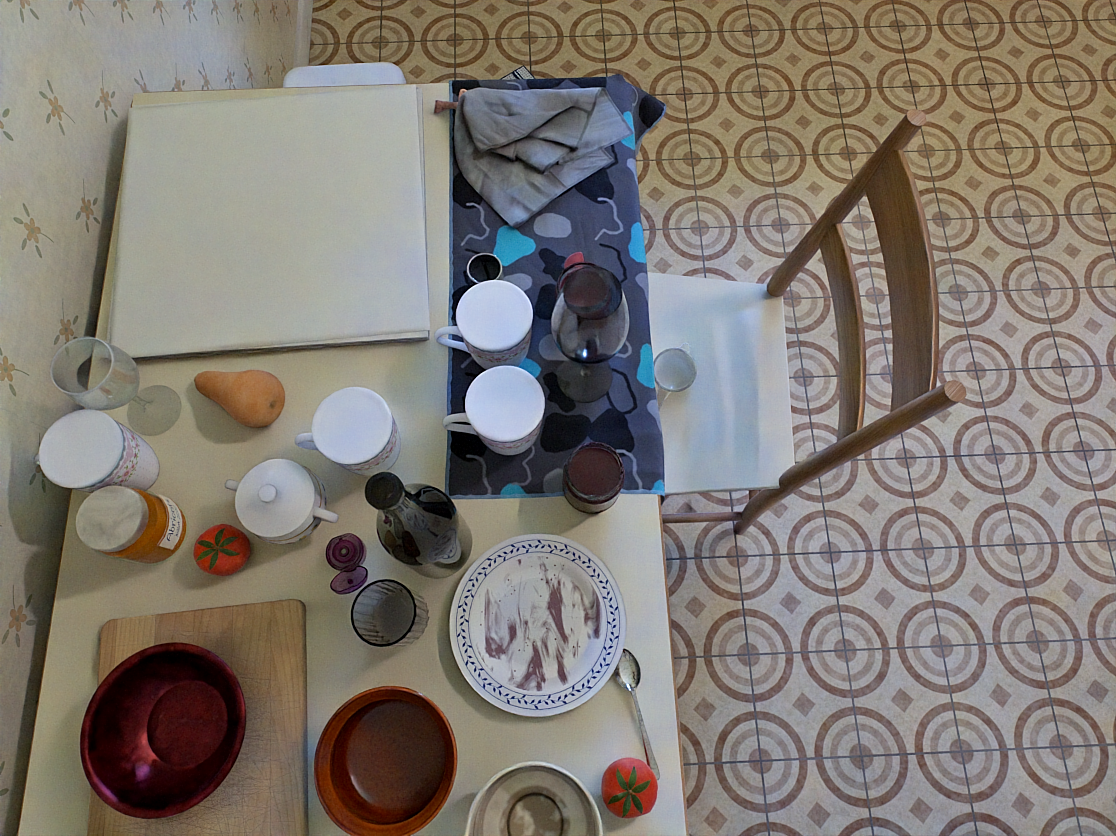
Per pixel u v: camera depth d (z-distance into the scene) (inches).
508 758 31.88
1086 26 81.07
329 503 35.18
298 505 32.14
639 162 75.66
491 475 35.57
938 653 61.41
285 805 30.67
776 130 76.88
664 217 73.74
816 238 44.24
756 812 57.82
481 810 29.97
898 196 36.52
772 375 49.39
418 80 78.64
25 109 35.38
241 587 34.00
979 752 59.16
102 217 41.31
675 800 31.41
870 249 72.73
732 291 51.24
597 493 32.37
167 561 34.34
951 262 72.33
